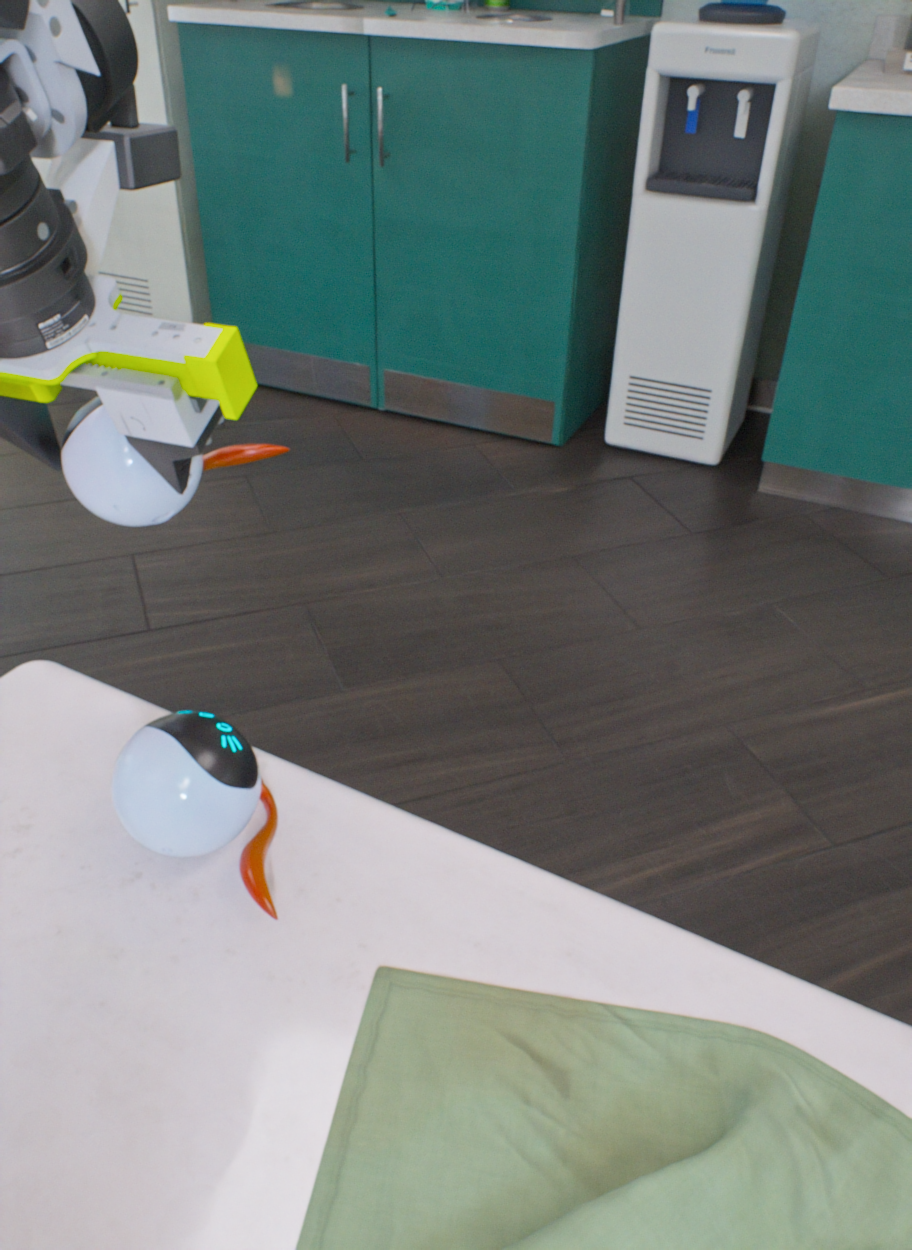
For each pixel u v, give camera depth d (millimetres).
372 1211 361
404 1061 409
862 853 1536
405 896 480
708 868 1504
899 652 1966
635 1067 409
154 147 455
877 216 2052
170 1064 407
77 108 385
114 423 445
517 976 445
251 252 2766
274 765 552
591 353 2732
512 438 2742
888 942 1402
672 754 1709
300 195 2616
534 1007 431
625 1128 388
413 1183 370
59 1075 402
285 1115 391
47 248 393
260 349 2922
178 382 420
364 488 2482
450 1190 368
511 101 2278
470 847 506
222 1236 355
